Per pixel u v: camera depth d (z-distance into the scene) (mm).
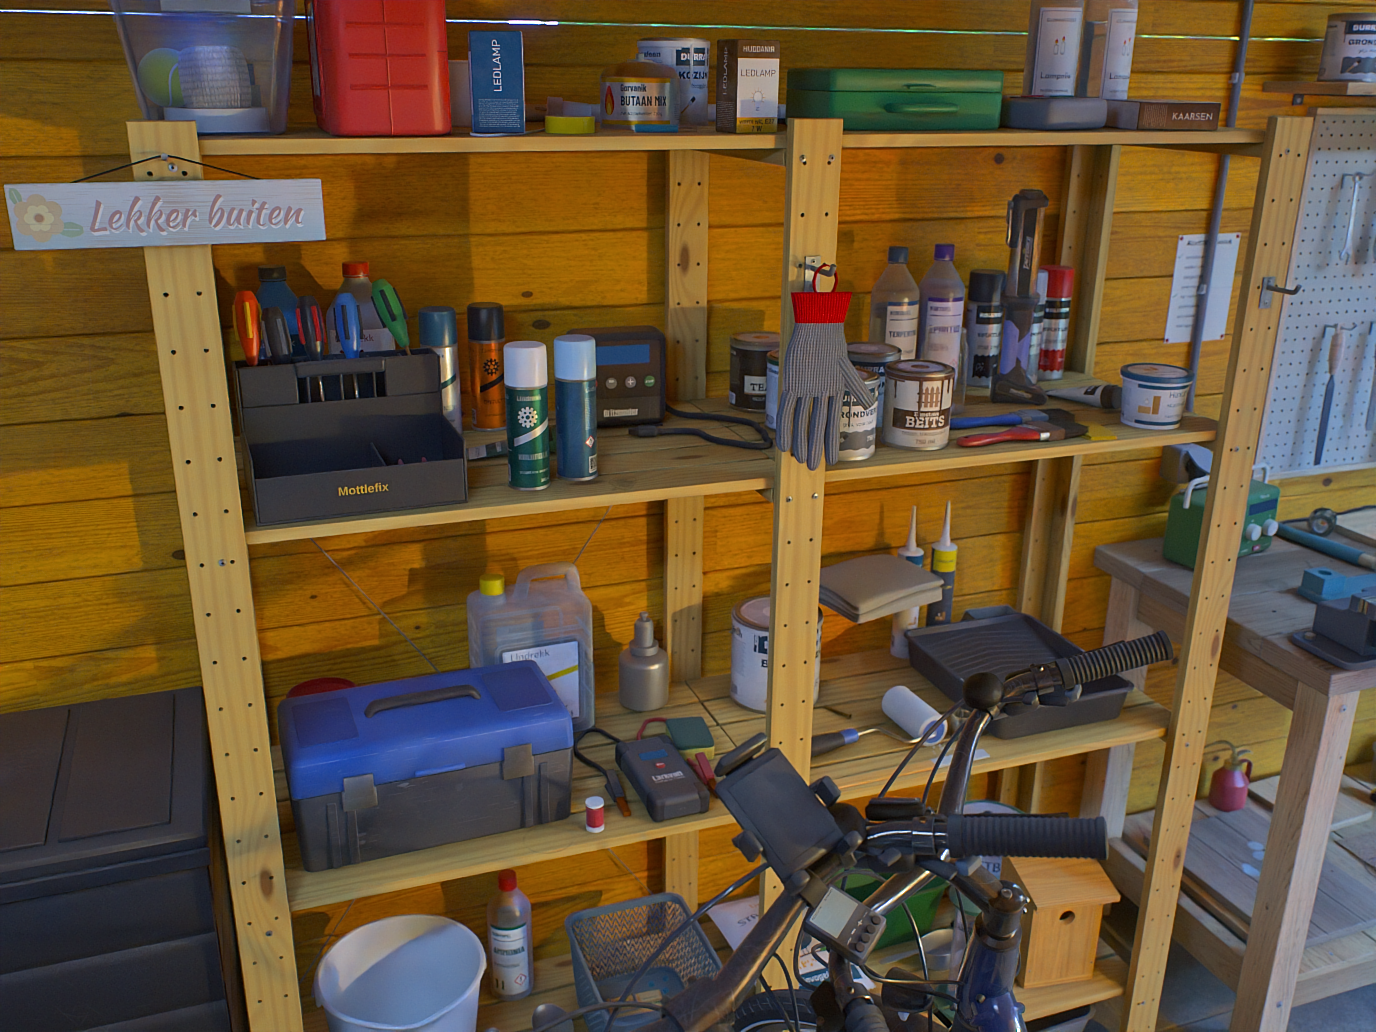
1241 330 1899
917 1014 1647
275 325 1607
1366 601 2013
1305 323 2560
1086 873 2311
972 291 2182
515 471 1652
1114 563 2536
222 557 1478
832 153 1576
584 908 2446
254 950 1664
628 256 2046
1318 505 2778
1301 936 2291
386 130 1412
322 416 1633
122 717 1873
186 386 1401
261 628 2039
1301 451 2673
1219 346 2533
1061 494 2442
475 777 1784
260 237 1363
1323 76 2292
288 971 1692
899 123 1698
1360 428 2711
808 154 1565
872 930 1211
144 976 1659
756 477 1721
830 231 1610
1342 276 2553
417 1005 2158
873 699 2241
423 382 1667
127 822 1615
